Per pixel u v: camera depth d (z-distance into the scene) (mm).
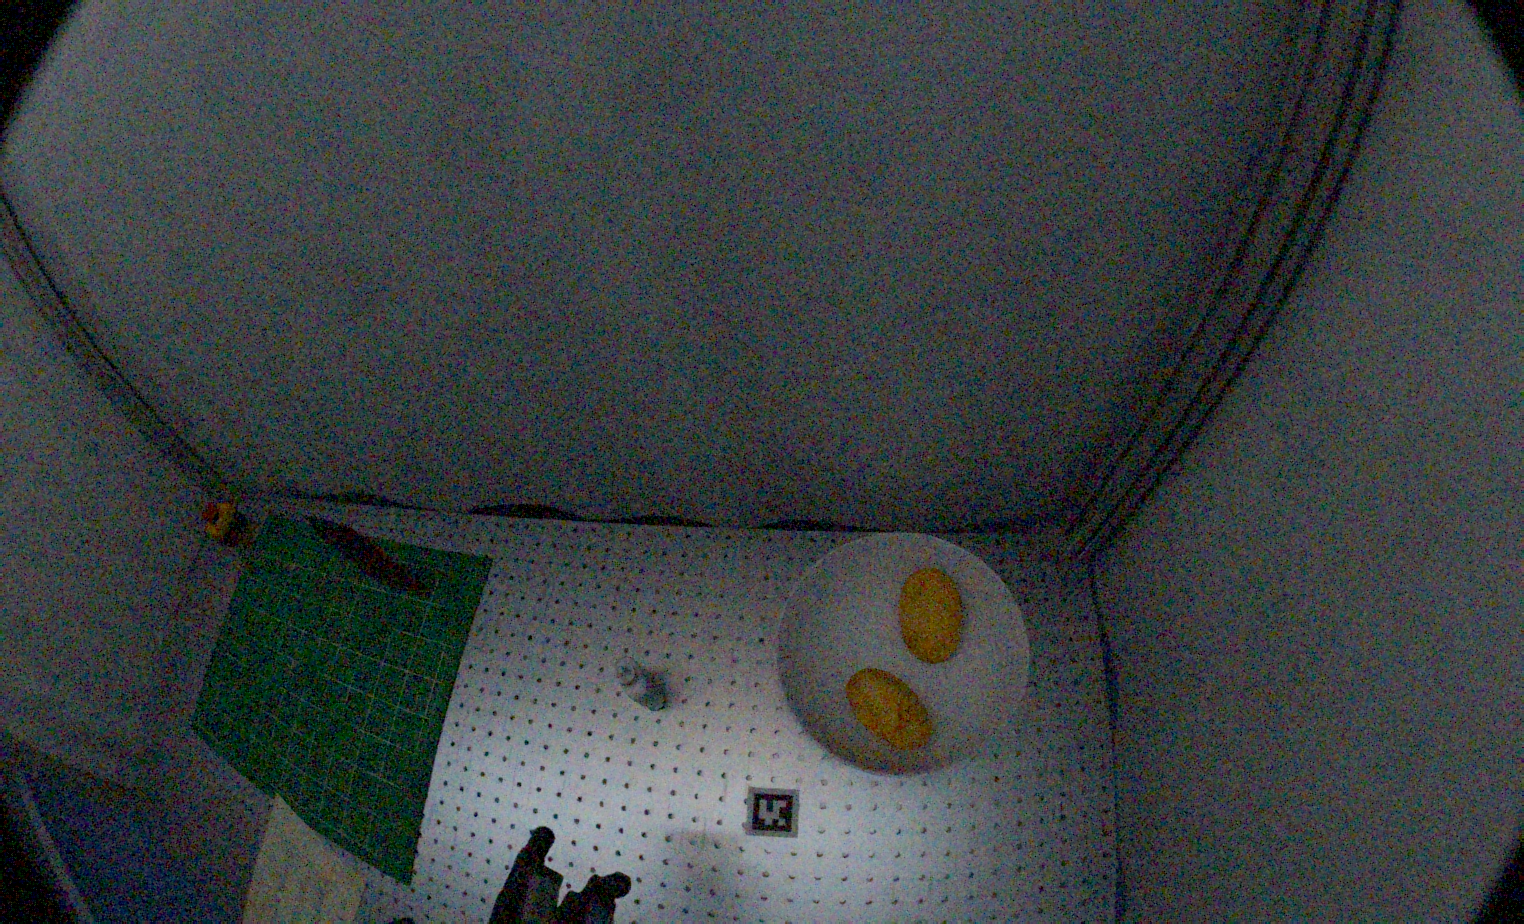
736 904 414
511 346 431
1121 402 445
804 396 475
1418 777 99
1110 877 378
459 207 316
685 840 455
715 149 290
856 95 256
